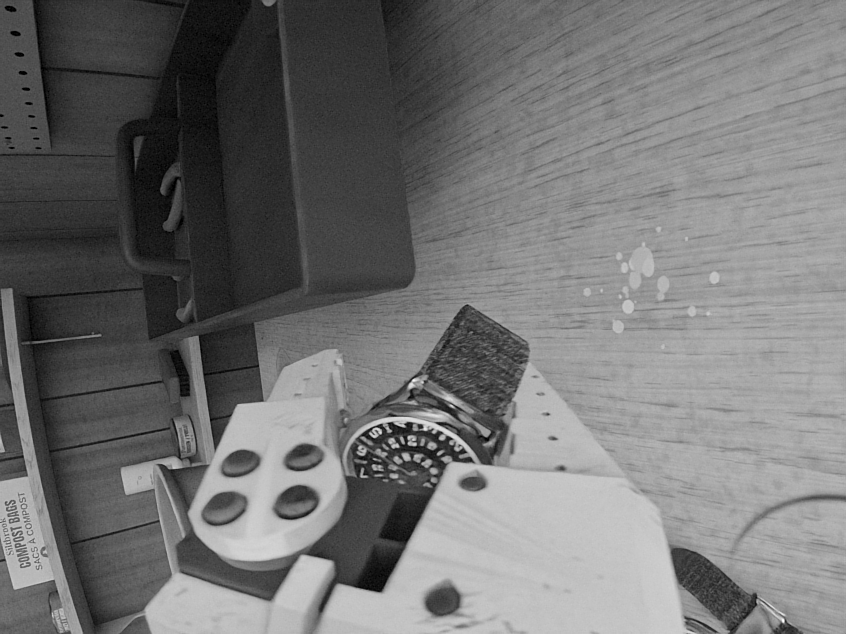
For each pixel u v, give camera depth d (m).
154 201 0.450
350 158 0.134
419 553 0.054
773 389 0.141
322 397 0.085
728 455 0.154
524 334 0.227
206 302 0.289
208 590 0.054
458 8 0.236
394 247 0.141
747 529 0.148
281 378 0.120
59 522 0.717
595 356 0.197
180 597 0.053
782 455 0.139
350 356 0.367
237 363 1.040
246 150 0.257
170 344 0.948
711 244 0.153
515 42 0.210
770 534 0.142
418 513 0.071
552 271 0.210
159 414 0.925
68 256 0.825
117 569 0.838
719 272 0.152
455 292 0.263
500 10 0.214
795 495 0.135
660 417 0.175
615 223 0.183
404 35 0.274
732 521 0.153
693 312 0.161
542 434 0.088
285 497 0.057
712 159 0.149
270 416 0.079
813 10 0.114
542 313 0.217
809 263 0.128
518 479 0.065
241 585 0.054
